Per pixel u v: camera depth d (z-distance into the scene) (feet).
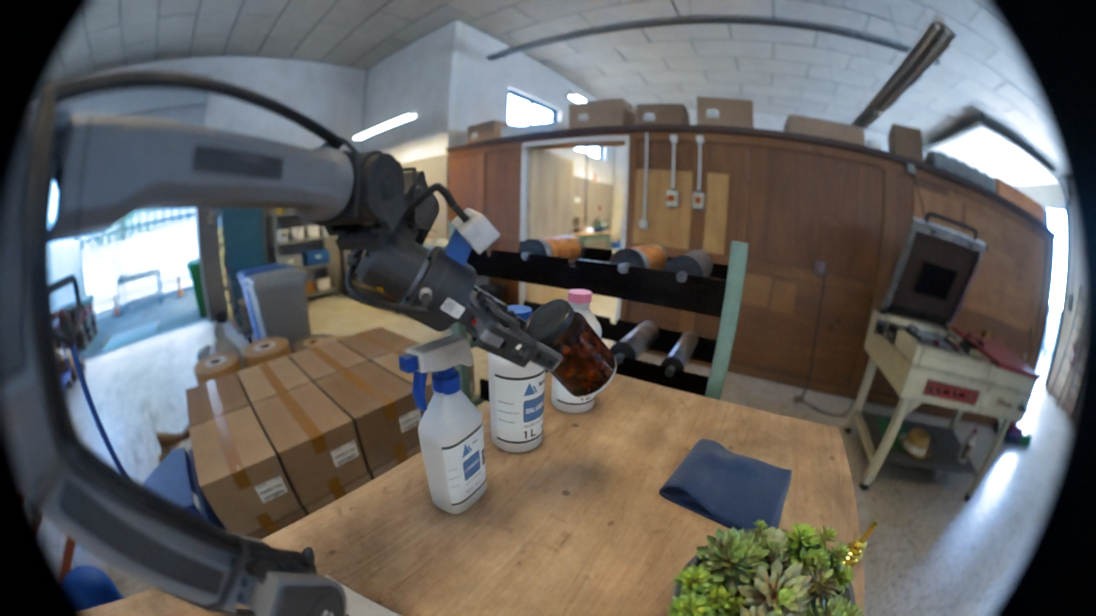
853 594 0.473
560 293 15.400
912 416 5.422
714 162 8.101
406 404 3.950
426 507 1.332
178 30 4.472
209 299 11.519
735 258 2.170
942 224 4.364
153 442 3.895
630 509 1.356
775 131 6.756
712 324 9.207
